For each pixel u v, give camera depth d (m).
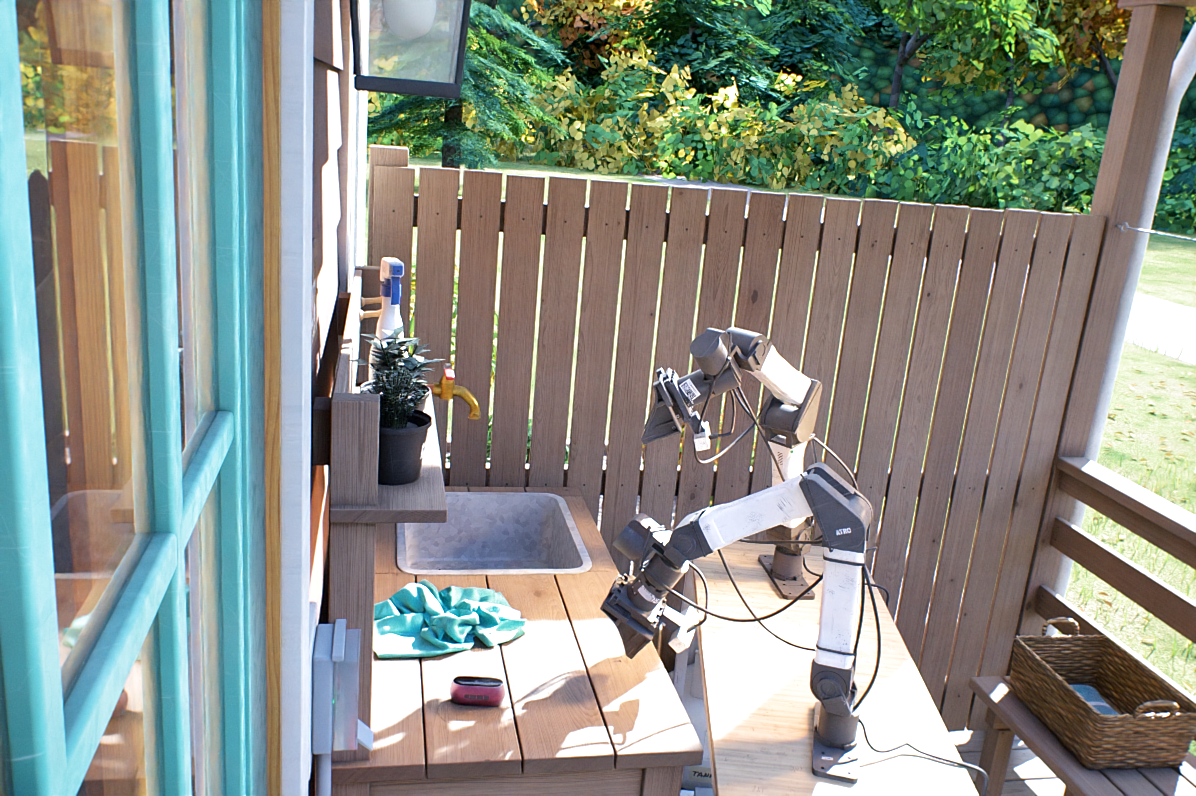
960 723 3.152
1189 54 2.727
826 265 2.633
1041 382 2.859
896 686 1.825
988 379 2.823
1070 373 2.868
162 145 0.501
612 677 1.740
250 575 0.825
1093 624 2.821
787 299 2.639
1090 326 2.826
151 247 0.512
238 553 0.798
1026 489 2.951
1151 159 2.716
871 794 1.522
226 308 0.743
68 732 0.382
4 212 0.294
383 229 2.392
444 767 1.482
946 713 3.130
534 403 2.587
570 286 2.518
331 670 1.199
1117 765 2.302
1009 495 2.946
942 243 2.679
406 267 2.428
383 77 1.006
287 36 0.831
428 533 2.474
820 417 2.756
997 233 2.701
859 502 1.549
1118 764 2.303
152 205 0.507
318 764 1.269
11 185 0.297
